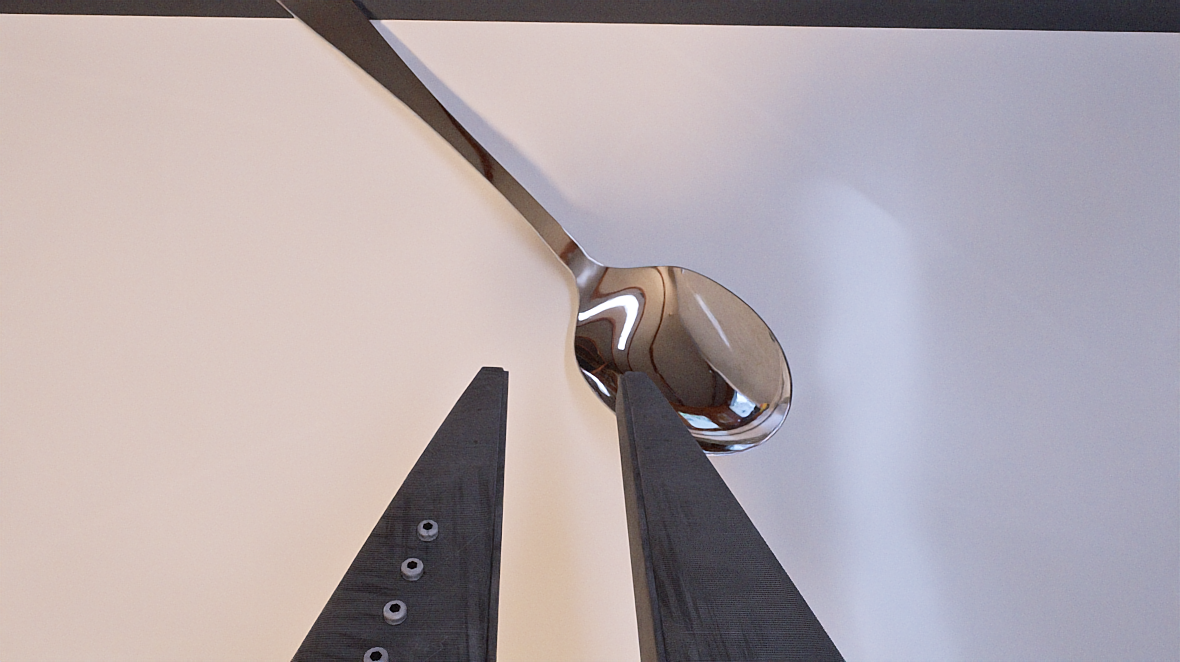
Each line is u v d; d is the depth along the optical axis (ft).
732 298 0.731
